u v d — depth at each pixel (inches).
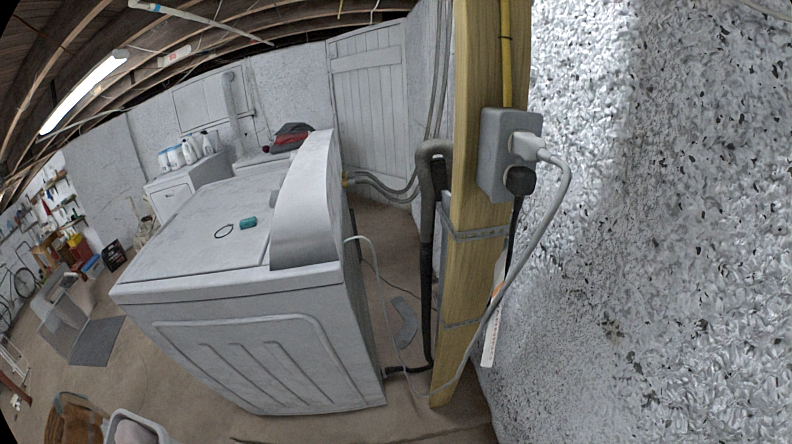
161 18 17.06
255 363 20.44
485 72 8.93
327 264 16.24
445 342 20.47
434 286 64.91
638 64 7.61
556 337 18.82
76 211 49.02
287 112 91.33
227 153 93.43
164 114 72.98
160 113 71.80
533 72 16.82
